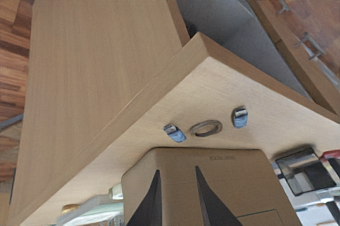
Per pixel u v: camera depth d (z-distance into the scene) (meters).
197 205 0.285
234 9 0.597
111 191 0.428
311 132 0.407
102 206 0.454
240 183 0.350
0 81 1.329
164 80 0.203
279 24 0.773
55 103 0.482
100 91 0.313
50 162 0.426
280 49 0.571
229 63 0.188
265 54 0.586
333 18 1.520
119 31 0.298
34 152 0.535
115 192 0.411
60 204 0.438
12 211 0.569
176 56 0.195
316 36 1.634
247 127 0.316
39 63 0.697
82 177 0.336
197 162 0.325
